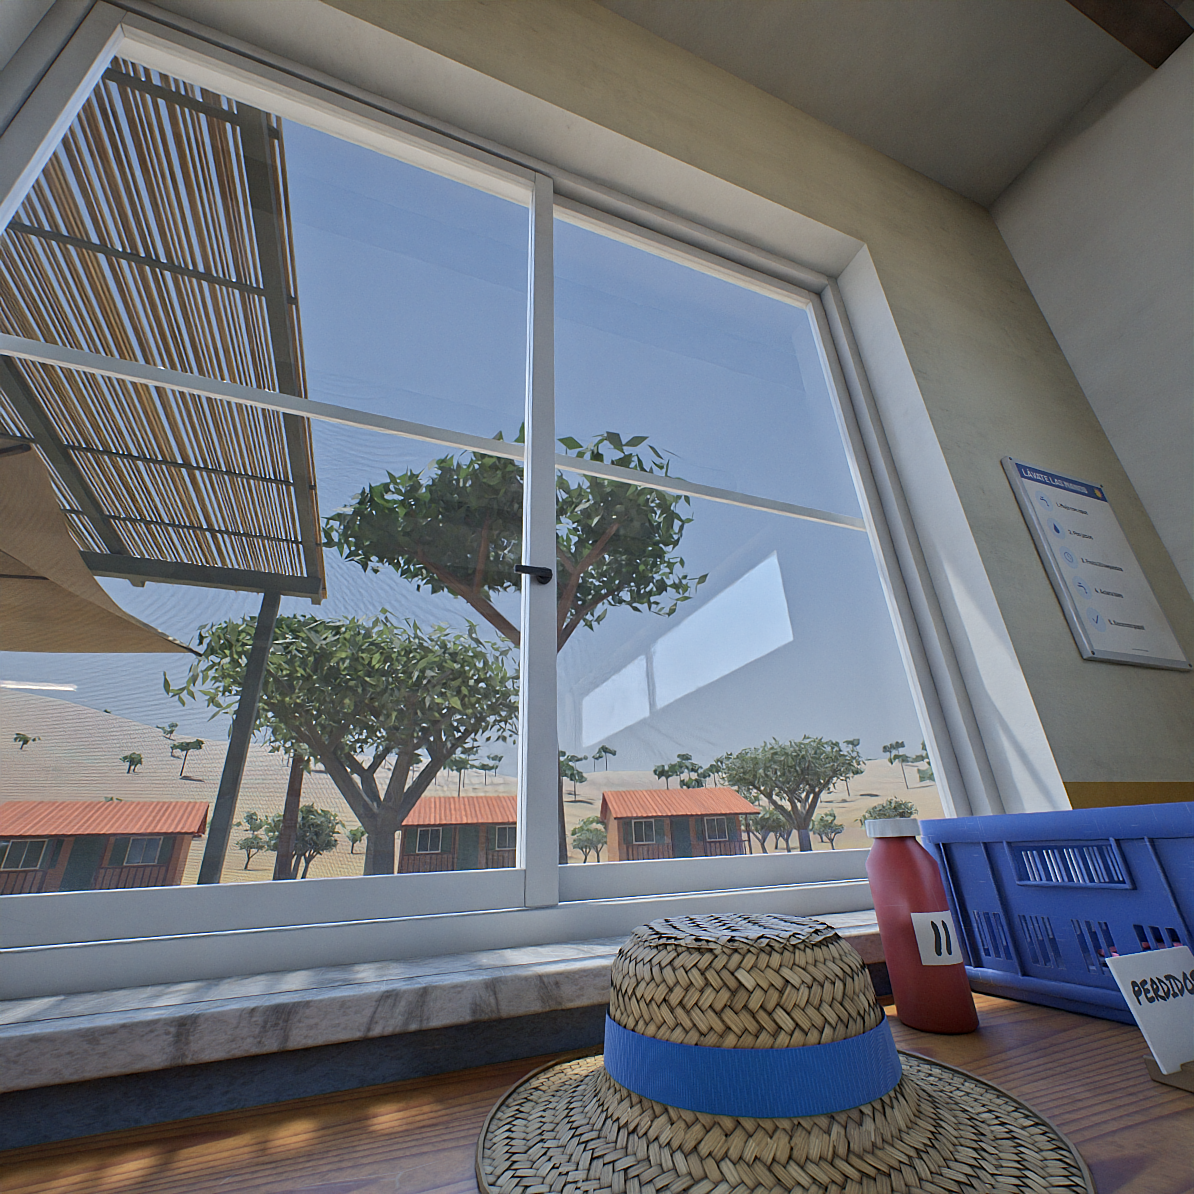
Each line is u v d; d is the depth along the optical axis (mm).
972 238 1657
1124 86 1487
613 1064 321
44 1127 358
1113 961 375
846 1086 275
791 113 1525
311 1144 325
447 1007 427
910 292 1346
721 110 1365
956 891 601
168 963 481
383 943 542
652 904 649
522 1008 444
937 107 1567
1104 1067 383
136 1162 314
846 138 1604
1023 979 530
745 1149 258
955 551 1050
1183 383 1302
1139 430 1372
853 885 756
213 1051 371
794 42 1427
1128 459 1386
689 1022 294
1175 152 1366
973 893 588
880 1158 258
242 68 962
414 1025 415
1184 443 1288
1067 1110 327
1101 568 1118
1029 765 889
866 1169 251
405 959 536
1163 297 1356
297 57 1007
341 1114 362
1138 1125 307
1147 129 1427
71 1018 375
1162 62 1408
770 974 298
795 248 1369
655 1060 295
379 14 993
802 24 1396
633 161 1181
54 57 825
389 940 544
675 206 1268
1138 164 1437
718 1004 292
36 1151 331
